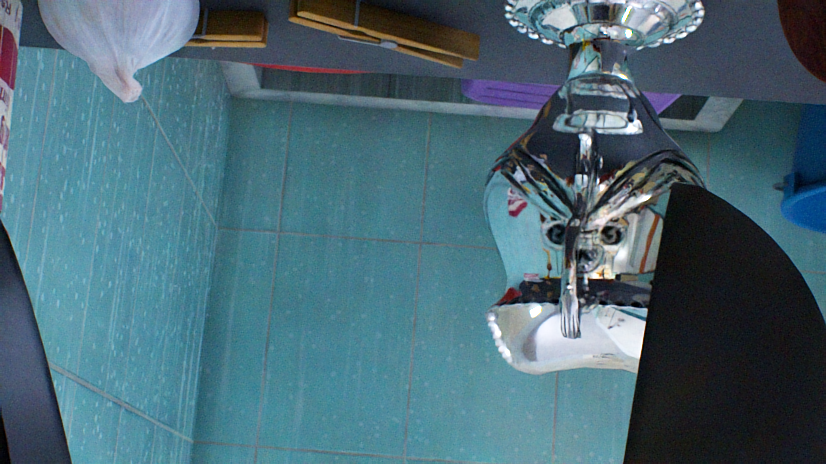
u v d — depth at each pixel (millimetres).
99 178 1234
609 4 455
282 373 1894
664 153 434
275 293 1921
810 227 1809
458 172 1966
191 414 1840
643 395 76
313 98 1968
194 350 1825
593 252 426
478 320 1914
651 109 456
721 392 77
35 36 546
